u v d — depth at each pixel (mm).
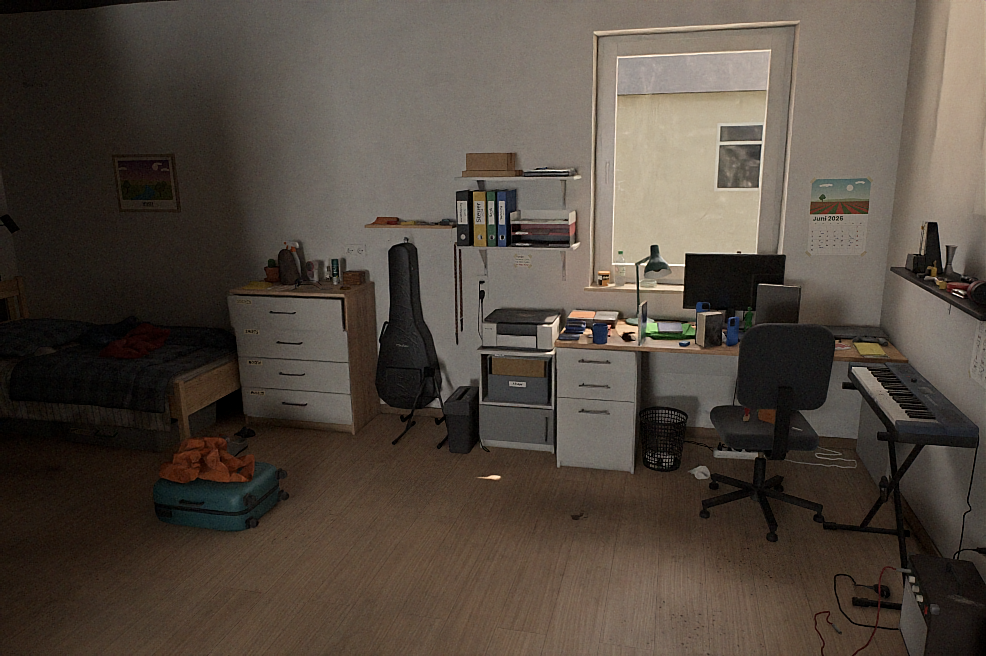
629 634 2623
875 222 3938
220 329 4898
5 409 4475
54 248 5305
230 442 4240
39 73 4996
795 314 3779
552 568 3048
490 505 3604
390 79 4407
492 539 3285
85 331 5036
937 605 2250
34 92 5041
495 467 4043
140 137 4919
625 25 4016
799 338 3014
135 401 4140
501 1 4146
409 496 3712
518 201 4389
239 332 4550
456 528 3386
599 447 3925
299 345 4466
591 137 4198
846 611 2737
